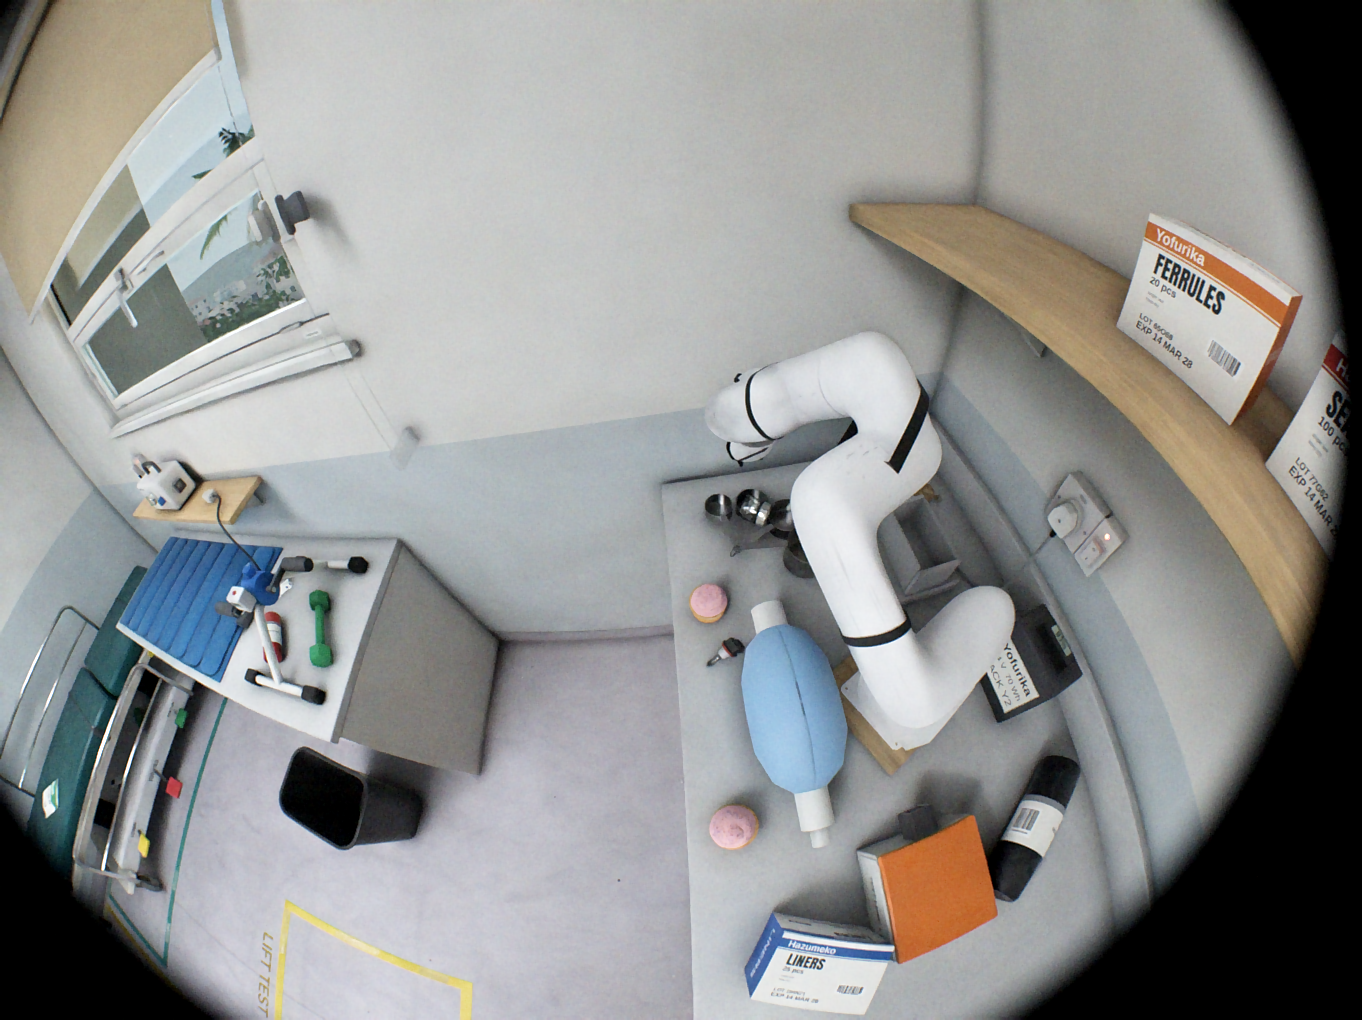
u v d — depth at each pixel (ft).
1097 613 0.900
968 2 0.909
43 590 1.988
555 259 1.878
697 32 1.238
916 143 1.426
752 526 2.364
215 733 3.362
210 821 2.133
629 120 1.486
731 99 1.412
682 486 2.730
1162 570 0.593
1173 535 0.568
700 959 0.647
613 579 3.686
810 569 1.938
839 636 1.703
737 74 1.341
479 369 2.258
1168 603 0.527
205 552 3.415
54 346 1.870
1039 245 1.030
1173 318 0.378
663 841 2.663
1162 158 0.425
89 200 1.081
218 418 2.506
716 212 1.731
